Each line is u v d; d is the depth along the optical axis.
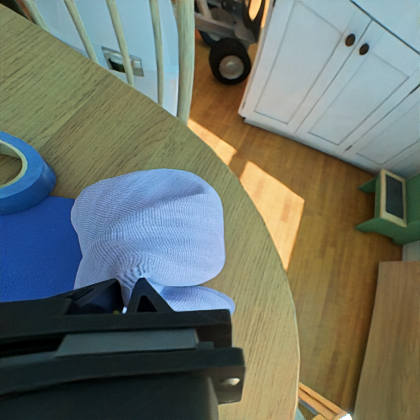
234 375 0.067
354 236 1.320
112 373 0.054
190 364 0.059
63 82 0.255
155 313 0.072
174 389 0.055
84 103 0.256
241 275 0.262
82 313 0.079
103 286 0.103
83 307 0.080
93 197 0.152
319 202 1.306
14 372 0.052
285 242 1.160
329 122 1.128
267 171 1.251
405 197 1.226
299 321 1.067
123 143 0.259
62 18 0.436
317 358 1.042
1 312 0.065
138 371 0.055
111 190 0.152
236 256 0.266
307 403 0.504
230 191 0.287
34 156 0.199
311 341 1.058
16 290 0.184
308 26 0.748
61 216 0.212
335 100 0.990
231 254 0.265
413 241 1.325
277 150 1.323
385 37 0.735
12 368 0.053
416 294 1.064
